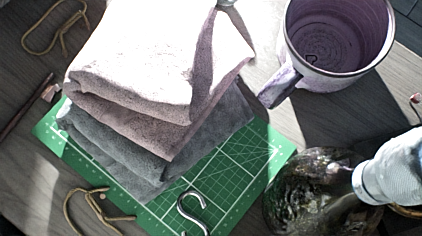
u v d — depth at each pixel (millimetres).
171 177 492
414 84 542
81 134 492
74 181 497
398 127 527
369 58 500
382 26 488
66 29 535
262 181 501
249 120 503
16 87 522
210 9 500
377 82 540
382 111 531
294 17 523
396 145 222
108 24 492
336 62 534
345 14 530
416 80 543
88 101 463
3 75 525
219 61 489
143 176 466
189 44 466
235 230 490
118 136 469
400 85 541
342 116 528
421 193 210
